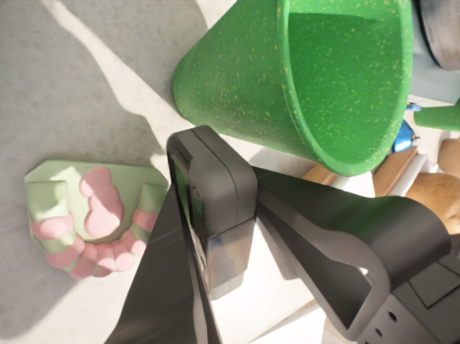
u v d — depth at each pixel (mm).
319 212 72
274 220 98
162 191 139
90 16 121
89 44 122
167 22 144
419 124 397
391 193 283
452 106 348
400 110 105
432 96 236
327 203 74
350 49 116
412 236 53
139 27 135
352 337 78
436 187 284
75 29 118
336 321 83
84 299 136
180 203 104
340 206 72
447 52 189
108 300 144
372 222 57
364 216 60
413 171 297
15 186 112
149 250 75
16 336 119
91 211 120
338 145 108
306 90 137
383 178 305
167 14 143
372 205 65
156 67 144
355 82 118
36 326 123
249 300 217
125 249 125
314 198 77
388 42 105
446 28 172
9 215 112
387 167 323
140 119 142
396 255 51
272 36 63
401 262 51
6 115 107
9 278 115
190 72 117
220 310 198
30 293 120
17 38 106
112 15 126
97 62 125
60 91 118
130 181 131
